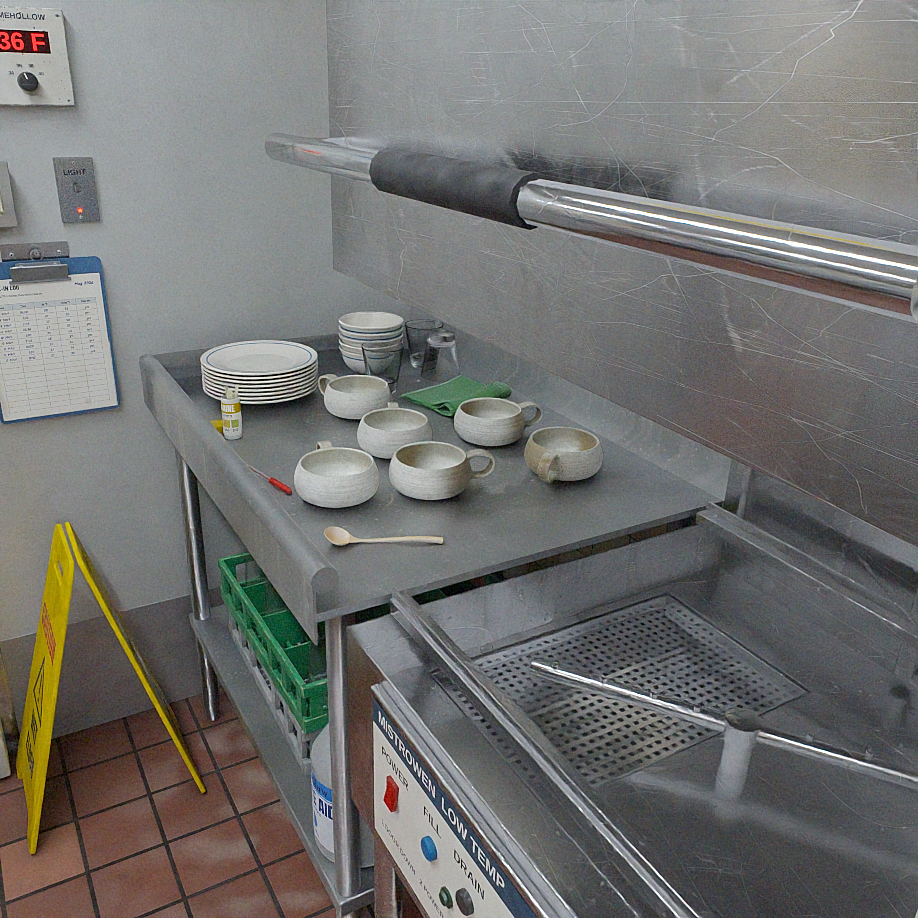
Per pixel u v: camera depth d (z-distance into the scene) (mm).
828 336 390
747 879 843
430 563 1157
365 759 1082
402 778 944
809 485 414
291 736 1608
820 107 373
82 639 1995
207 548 2075
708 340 454
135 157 1688
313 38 1776
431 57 643
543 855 863
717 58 416
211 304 1868
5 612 1883
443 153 652
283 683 1578
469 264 648
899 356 362
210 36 1678
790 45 381
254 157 1802
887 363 367
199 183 1766
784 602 1294
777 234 328
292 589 1098
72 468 1844
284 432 1570
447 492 1308
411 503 1320
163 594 2060
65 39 1535
